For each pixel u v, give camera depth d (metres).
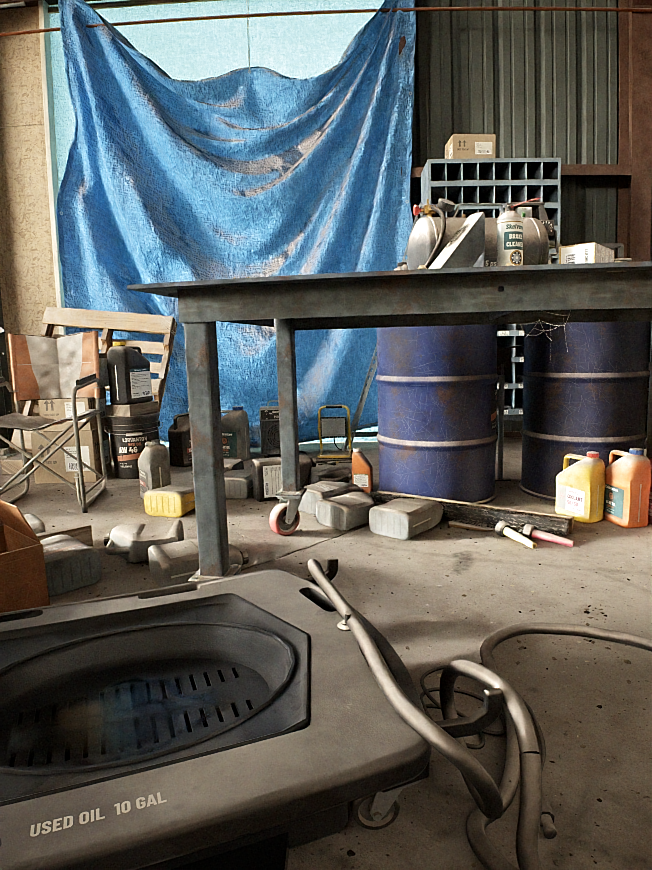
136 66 3.813
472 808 0.882
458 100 4.050
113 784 0.670
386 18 3.748
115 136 3.797
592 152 4.065
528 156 4.079
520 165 3.720
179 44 3.989
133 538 1.963
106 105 3.794
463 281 1.205
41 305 4.285
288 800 0.656
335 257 3.940
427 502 2.274
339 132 3.845
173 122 3.865
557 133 4.050
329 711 0.808
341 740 0.745
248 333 3.987
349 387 4.102
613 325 2.417
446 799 0.904
